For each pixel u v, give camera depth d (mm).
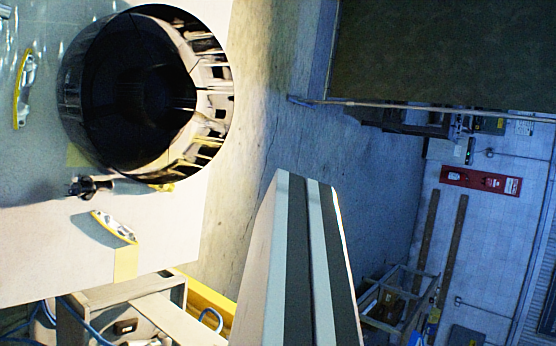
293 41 2128
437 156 5763
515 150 5505
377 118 3683
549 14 1402
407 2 1827
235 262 2023
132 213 578
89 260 522
